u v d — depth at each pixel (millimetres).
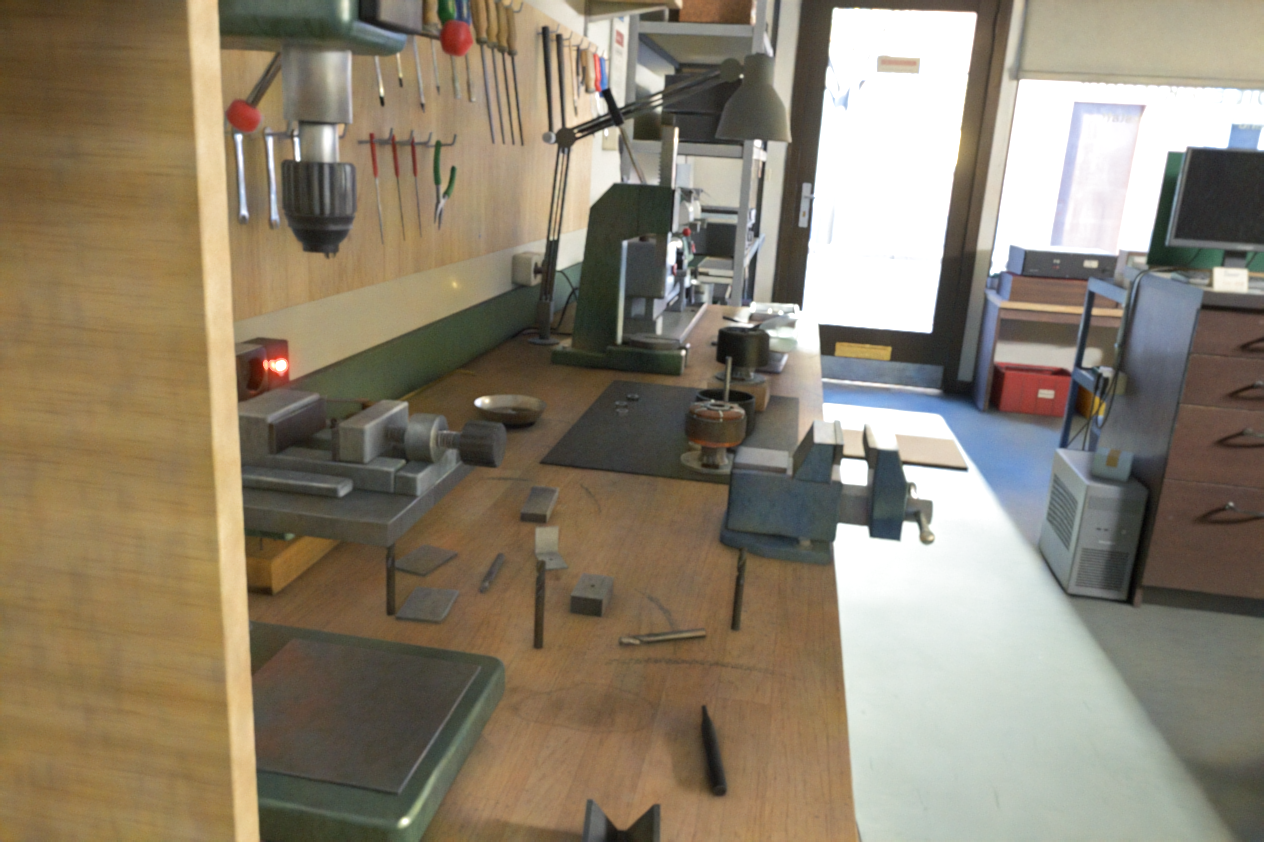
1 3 245
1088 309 3671
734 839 585
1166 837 1829
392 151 1363
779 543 1012
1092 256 4790
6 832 316
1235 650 2596
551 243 2012
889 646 2505
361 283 1350
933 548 3182
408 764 588
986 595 2847
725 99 3214
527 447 1337
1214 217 2788
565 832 582
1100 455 2838
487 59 1774
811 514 1017
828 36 5154
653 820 550
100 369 266
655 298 2101
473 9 1621
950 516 3492
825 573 978
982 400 5096
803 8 5129
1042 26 4941
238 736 293
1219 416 2631
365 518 525
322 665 693
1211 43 4824
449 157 1635
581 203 2650
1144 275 2978
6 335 269
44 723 302
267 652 712
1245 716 2270
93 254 258
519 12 1793
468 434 568
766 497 1022
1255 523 2683
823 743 688
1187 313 2650
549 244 2016
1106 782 1987
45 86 249
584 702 722
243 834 302
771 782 641
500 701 717
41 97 249
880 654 2461
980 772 1996
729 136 1850
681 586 929
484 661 717
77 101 248
